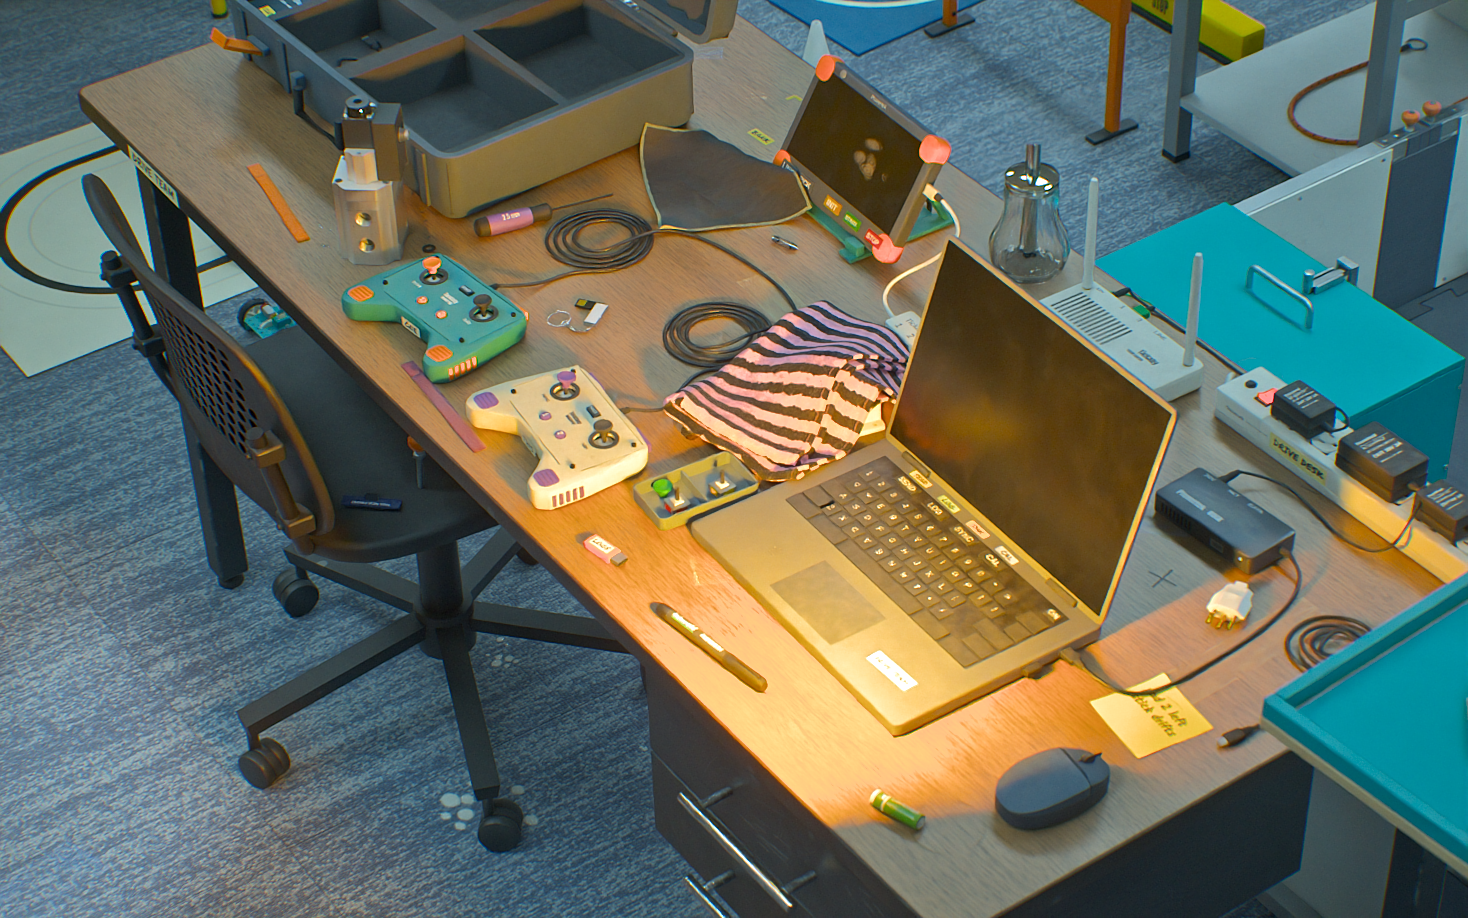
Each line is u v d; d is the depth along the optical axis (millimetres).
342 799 3474
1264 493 2729
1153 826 2401
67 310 4257
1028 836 2394
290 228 3104
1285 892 3287
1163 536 2684
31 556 3833
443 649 3482
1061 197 4434
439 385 2887
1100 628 2568
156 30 4881
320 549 3143
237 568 3755
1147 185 4454
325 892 3358
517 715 3579
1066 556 2591
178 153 3227
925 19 4842
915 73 4722
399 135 2982
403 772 3507
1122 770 2451
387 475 3227
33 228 4425
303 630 3709
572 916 3321
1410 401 3307
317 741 3551
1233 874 2709
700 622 2607
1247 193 4431
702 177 3161
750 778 2586
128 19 4912
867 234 3026
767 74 3329
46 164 4563
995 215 3097
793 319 2914
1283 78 4460
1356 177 3962
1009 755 2468
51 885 3376
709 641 2568
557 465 2743
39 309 4260
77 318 4241
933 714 2495
